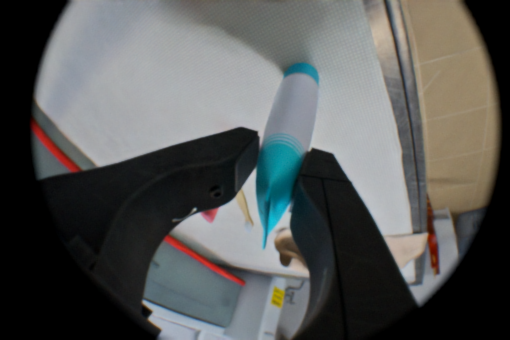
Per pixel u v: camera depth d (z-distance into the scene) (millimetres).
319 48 124
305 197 54
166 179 56
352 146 166
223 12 124
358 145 164
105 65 179
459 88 843
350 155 174
